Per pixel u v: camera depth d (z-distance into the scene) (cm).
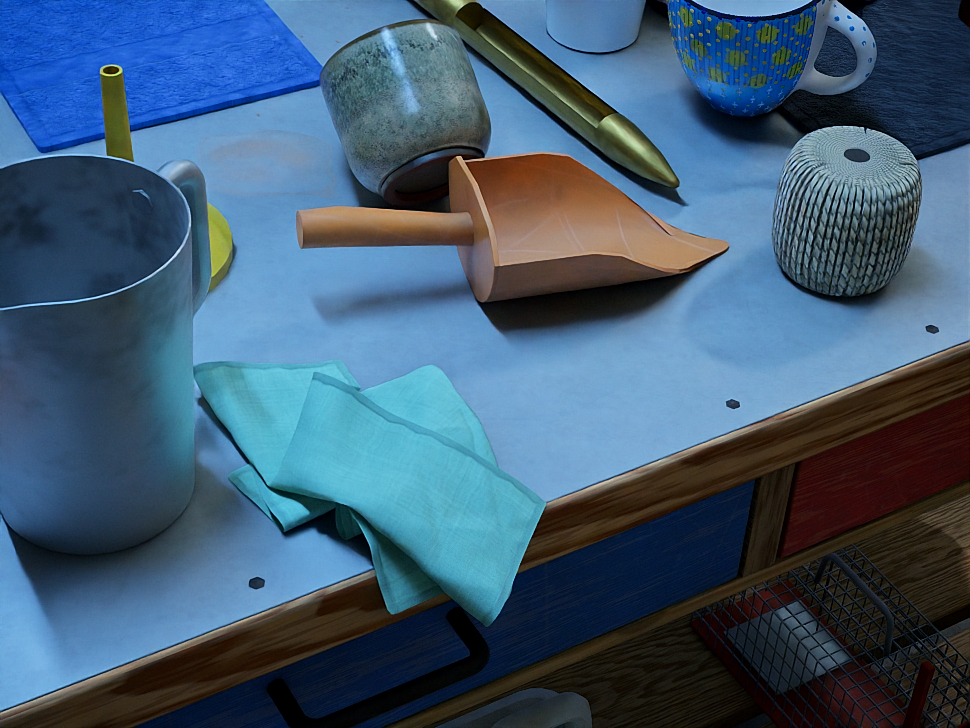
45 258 82.5
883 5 122.8
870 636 148.2
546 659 100.9
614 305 97.6
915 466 108.8
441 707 98.2
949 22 121.5
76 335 73.2
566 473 87.6
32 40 114.8
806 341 96.0
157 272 73.8
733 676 158.8
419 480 83.0
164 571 81.7
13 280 82.1
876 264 97.0
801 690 157.4
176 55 114.2
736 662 159.5
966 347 96.5
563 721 124.9
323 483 82.2
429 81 98.5
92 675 77.1
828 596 166.4
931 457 109.1
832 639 147.8
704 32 105.3
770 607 150.1
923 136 110.8
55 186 80.6
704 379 93.3
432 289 98.0
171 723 87.4
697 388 92.8
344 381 90.9
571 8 115.3
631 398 92.0
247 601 80.6
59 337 73.1
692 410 91.5
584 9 115.0
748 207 105.1
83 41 115.0
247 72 113.0
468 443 85.1
